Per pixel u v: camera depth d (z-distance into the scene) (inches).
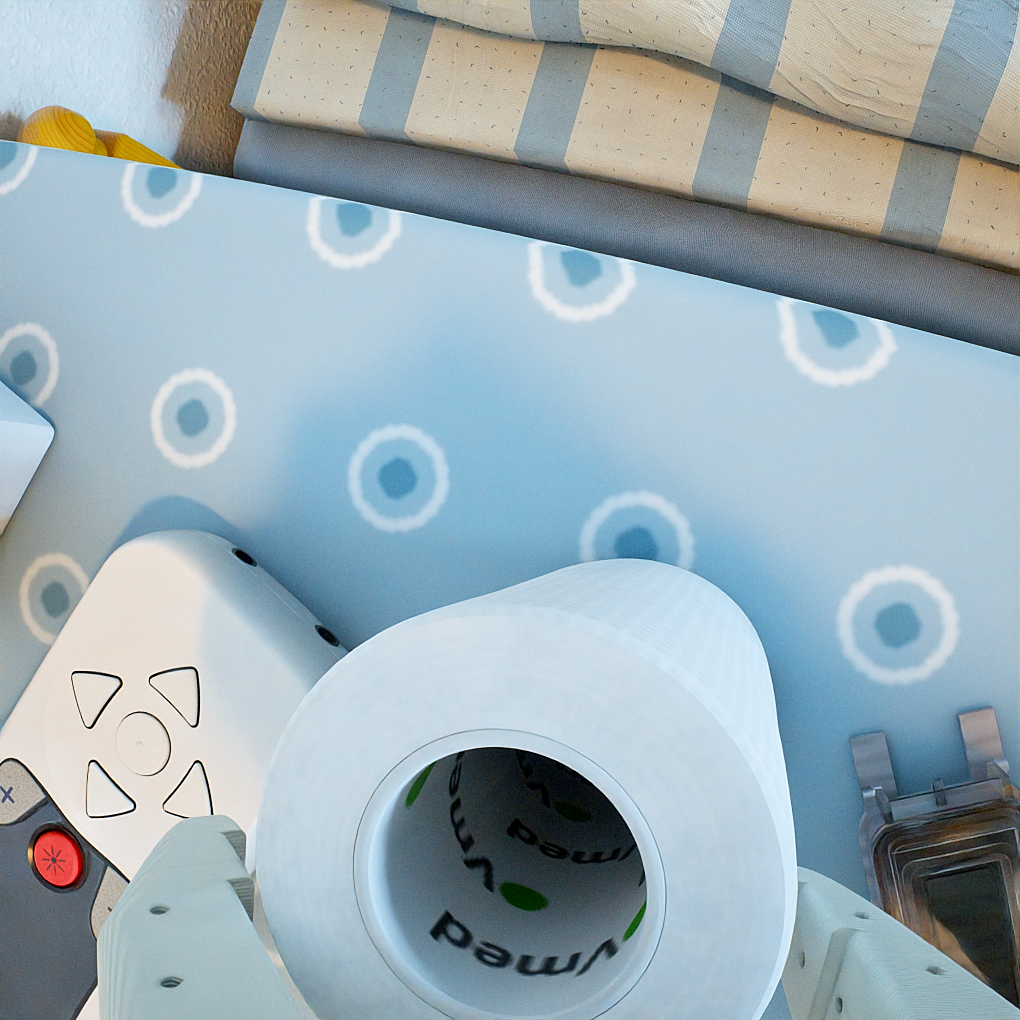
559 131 22.00
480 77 22.49
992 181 19.57
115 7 22.65
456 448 5.91
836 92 18.54
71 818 5.68
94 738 5.68
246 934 2.79
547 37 20.80
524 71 22.22
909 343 5.31
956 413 5.19
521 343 5.81
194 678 5.45
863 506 5.31
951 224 19.72
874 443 5.30
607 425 5.68
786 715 5.41
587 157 21.84
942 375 5.22
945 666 5.19
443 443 5.93
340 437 6.10
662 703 2.67
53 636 6.67
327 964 2.93
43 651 6.69
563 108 21.98
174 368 6.42
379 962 2.88
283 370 6.21
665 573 4.91
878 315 21.73
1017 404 5.11
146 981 2.49
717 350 5.52
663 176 21.40
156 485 6.45
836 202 20.44
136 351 6.50
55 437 6.67
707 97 21.15
